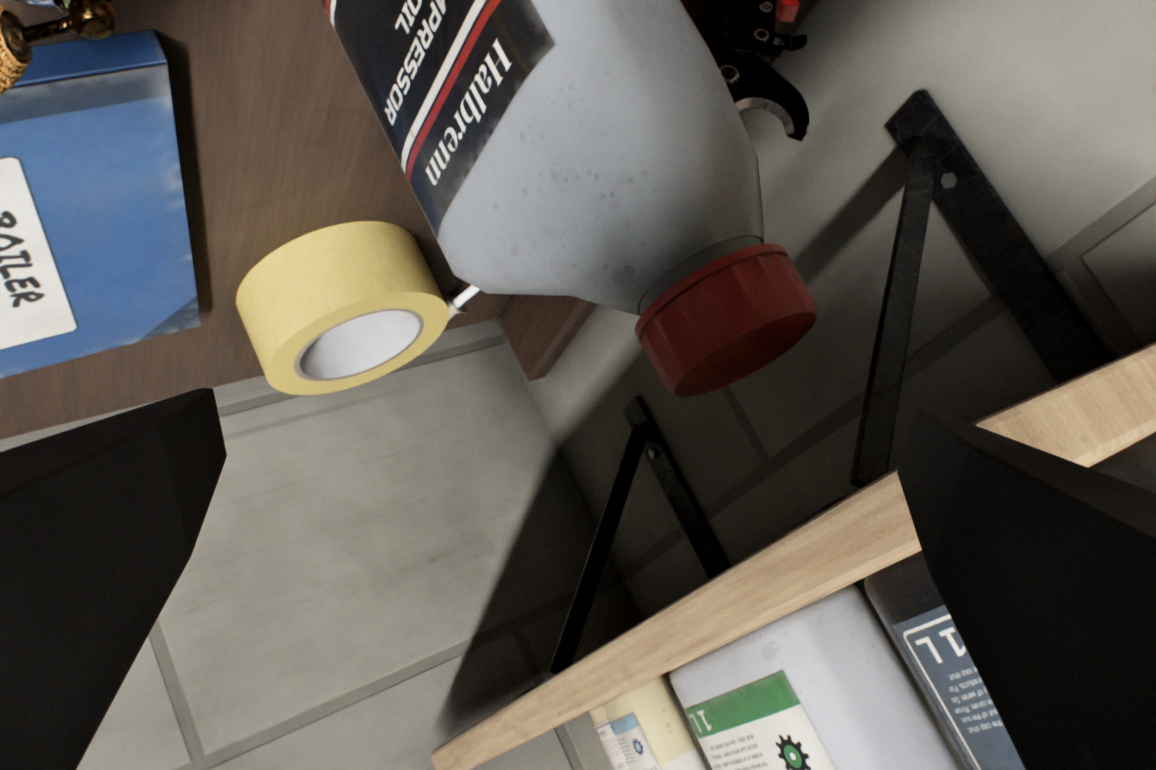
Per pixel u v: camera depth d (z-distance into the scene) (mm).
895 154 449
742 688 414
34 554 82
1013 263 409
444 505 732
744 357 268
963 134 418
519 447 779
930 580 322
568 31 264
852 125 465
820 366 522
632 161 256
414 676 668
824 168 485
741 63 384
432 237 614
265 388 721
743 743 424
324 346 621
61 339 503
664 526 690
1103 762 84
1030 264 403
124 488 95
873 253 474
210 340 605
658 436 662
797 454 555
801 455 553
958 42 409
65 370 561
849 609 405
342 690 646
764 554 284
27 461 86
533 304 723
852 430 515
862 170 466
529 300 726
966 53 407
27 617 82
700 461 634
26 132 370
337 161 501
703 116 264
